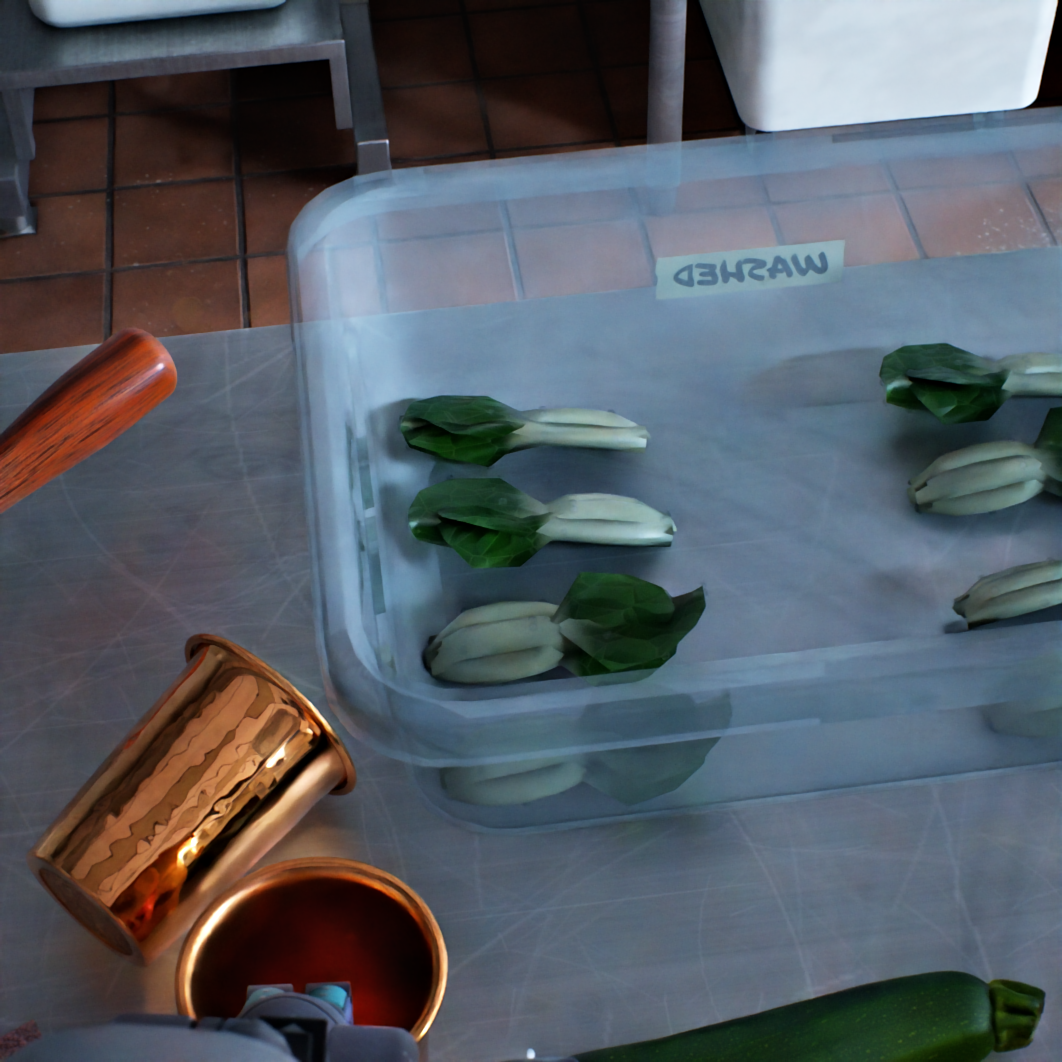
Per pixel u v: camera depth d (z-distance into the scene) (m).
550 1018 0.716
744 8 2.315
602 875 0.756
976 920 0.739
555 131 2.586
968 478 0.862
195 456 0.912
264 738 0.720
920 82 2.384
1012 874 0.752
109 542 0.877
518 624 0.807
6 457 0.825
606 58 2.694
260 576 0.862
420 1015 0.606
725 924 0.740
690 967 0.729
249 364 0.953
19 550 0.875
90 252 2.441
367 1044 0.382
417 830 0.772
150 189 2.523
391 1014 0.685
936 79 2.384
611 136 2.576
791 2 2.279
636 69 2.676
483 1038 0.711
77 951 0.739
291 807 0.731
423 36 2.739
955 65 2.372
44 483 0.838
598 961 0.731
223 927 0.635
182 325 2.346
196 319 2.353
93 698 0.819
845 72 2.360
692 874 0.755
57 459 0.833
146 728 0.725
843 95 2.384
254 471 0.905
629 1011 0.717
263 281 2.397
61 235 2.465
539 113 2.613
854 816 0.771
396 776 0.789
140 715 0.812
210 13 2.343
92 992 0.727
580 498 0.862
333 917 0.657
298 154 2.565
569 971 0.729
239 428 0.924
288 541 0.875
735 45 2.394
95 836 0.699
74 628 0.844
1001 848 0.760
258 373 0.949
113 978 0.731
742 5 2.321
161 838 0.701
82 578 0.863
